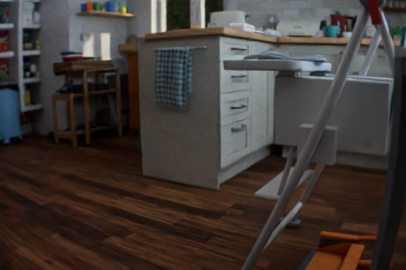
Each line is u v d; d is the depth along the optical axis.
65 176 2.241
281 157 2.664
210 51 1.847
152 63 2.066
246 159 2.386
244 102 2.149
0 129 3.153
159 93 2.016
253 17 3.089
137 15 3.791
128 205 1.778
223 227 1.529
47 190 1.967
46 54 3.501
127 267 1.199
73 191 1.964
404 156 0.464
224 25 2.427
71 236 1.414
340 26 2.400
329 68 1.224
